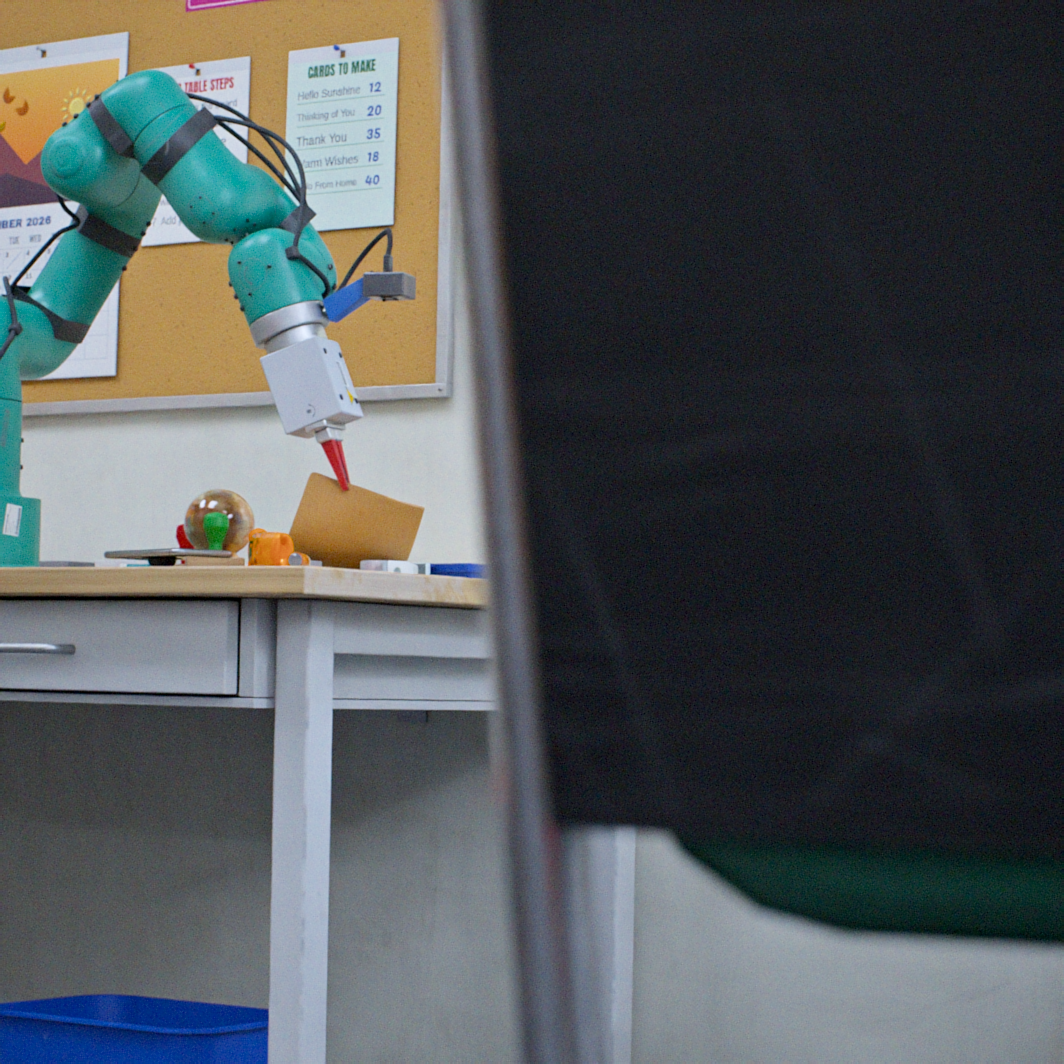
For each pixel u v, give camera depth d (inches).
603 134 22.14
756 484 21.83
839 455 21.43
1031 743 20.90
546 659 23.01
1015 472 20.71
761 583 21.91
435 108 136.90
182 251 144.58
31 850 148.35
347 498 115.15
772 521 21.80
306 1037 108.37
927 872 21.67
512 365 22.85
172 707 143.92
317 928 109.03
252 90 142.80
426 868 135.36
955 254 20.75
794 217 21.38
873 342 21.17
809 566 21.68
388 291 114.26
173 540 144.46
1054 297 20.39
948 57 20.58
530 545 22.95
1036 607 20.75
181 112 117.00
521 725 23.42
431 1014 134.77
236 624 109.85
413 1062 135.16
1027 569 20.76
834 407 21.41
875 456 21.28
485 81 22.91
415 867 135.69
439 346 135.82
